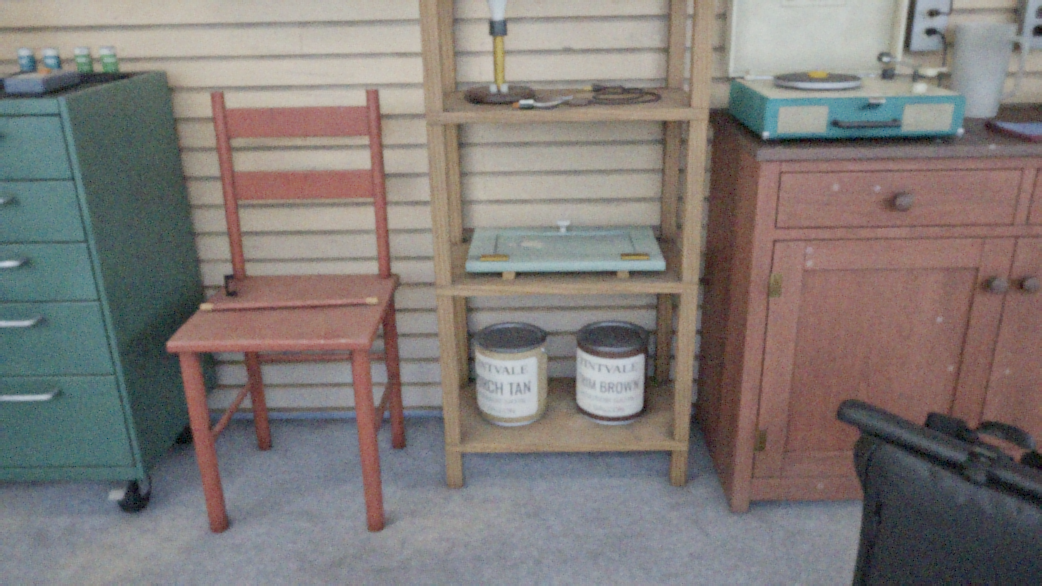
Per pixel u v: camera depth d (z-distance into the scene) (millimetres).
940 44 1833
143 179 1770
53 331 1638
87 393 1687
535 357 1910
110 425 1713
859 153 1523
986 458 1184
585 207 2028
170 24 1881
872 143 1555
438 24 1561
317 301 1763
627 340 1932
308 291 1858
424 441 2121
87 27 1893
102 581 1648
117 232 1656
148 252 1788
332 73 1918
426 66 1586
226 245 2070
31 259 1585
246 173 1866
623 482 1934
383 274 1924
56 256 1583
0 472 1755
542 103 1701
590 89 1846
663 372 2133
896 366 1694
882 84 1679
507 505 1859
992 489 1173
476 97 1705
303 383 2201
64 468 1751
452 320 1773
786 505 1839
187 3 1869
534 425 1949
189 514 1850
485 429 1936
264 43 1896
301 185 1875
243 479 1975
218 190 2021
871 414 1304
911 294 1638
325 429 2186
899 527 1269
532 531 1770
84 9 1875
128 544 1755
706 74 1586
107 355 1656
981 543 1183
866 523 1325
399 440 2079
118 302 1656
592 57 1903
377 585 1622
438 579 1635
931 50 1839
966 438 1301
